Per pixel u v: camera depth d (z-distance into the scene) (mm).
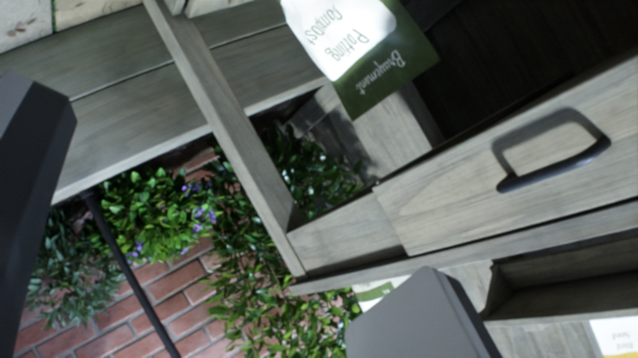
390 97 1469
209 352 1793
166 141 1239
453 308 69
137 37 1262
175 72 1286
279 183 1022
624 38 839
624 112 347
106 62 1215
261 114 1753
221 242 1680
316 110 1761
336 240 849
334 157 1846
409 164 666
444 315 70
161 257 1540
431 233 612
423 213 607
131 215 1353
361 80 960
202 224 1501
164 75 1272
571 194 423
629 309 817
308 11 901
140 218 1626
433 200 582
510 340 1514
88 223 1476
